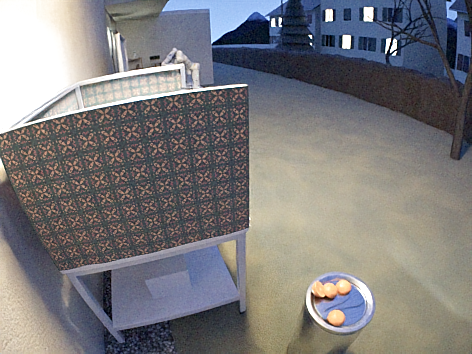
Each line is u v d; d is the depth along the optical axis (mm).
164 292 1315
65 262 832
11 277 604
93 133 679
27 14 895
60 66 1530
